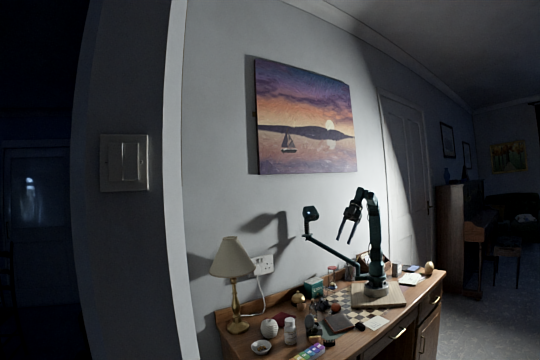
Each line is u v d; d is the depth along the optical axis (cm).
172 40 41.6
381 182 190.2
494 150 387.7
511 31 159.4
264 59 134.9
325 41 166.3
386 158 195.0
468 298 212.8
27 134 230.8
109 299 31.6
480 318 171.3
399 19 174.4
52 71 174.5
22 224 217.9
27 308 205.9
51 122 252.4
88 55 32.7
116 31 34.5
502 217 343.3
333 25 173.9
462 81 288.1
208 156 113.1
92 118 32.3
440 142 282.9
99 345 30.2
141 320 34.1
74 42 148.9
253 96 129.2
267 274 125.9
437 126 281.4
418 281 126.4
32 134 235.3
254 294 120.6
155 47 38.7
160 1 39.2
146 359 33.5
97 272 31.0
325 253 150.0
